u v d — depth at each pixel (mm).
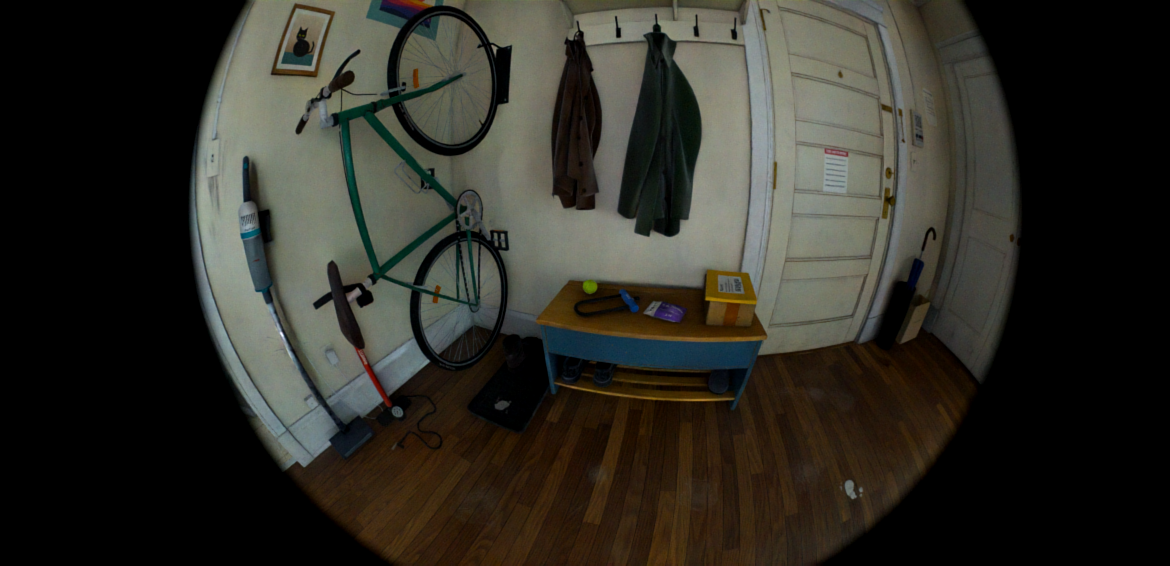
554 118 1010
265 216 285
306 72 368
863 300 953
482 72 1207
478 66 1206
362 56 626
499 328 1270
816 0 737
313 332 448
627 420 859
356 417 465
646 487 520
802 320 1079
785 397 814
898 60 630
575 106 996
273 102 260
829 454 396
